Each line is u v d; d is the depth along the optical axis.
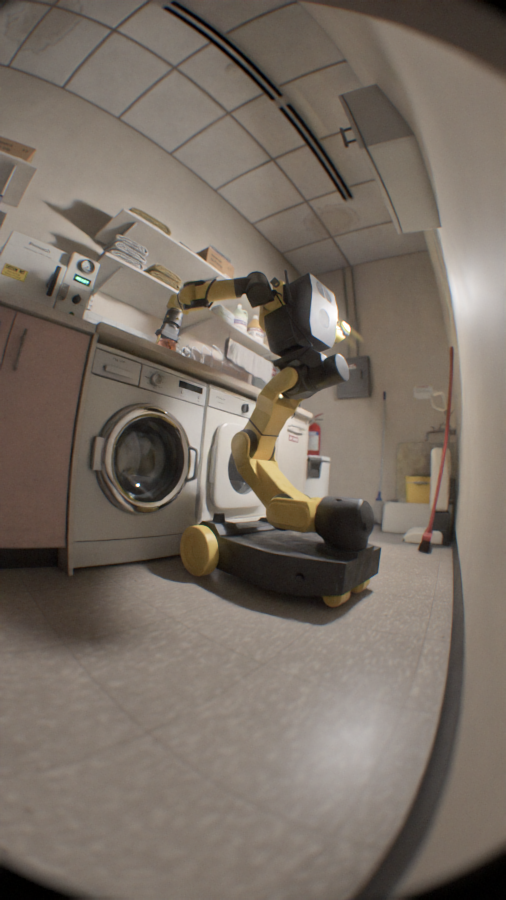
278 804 0.166
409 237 2.601
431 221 0.664
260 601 0.881
